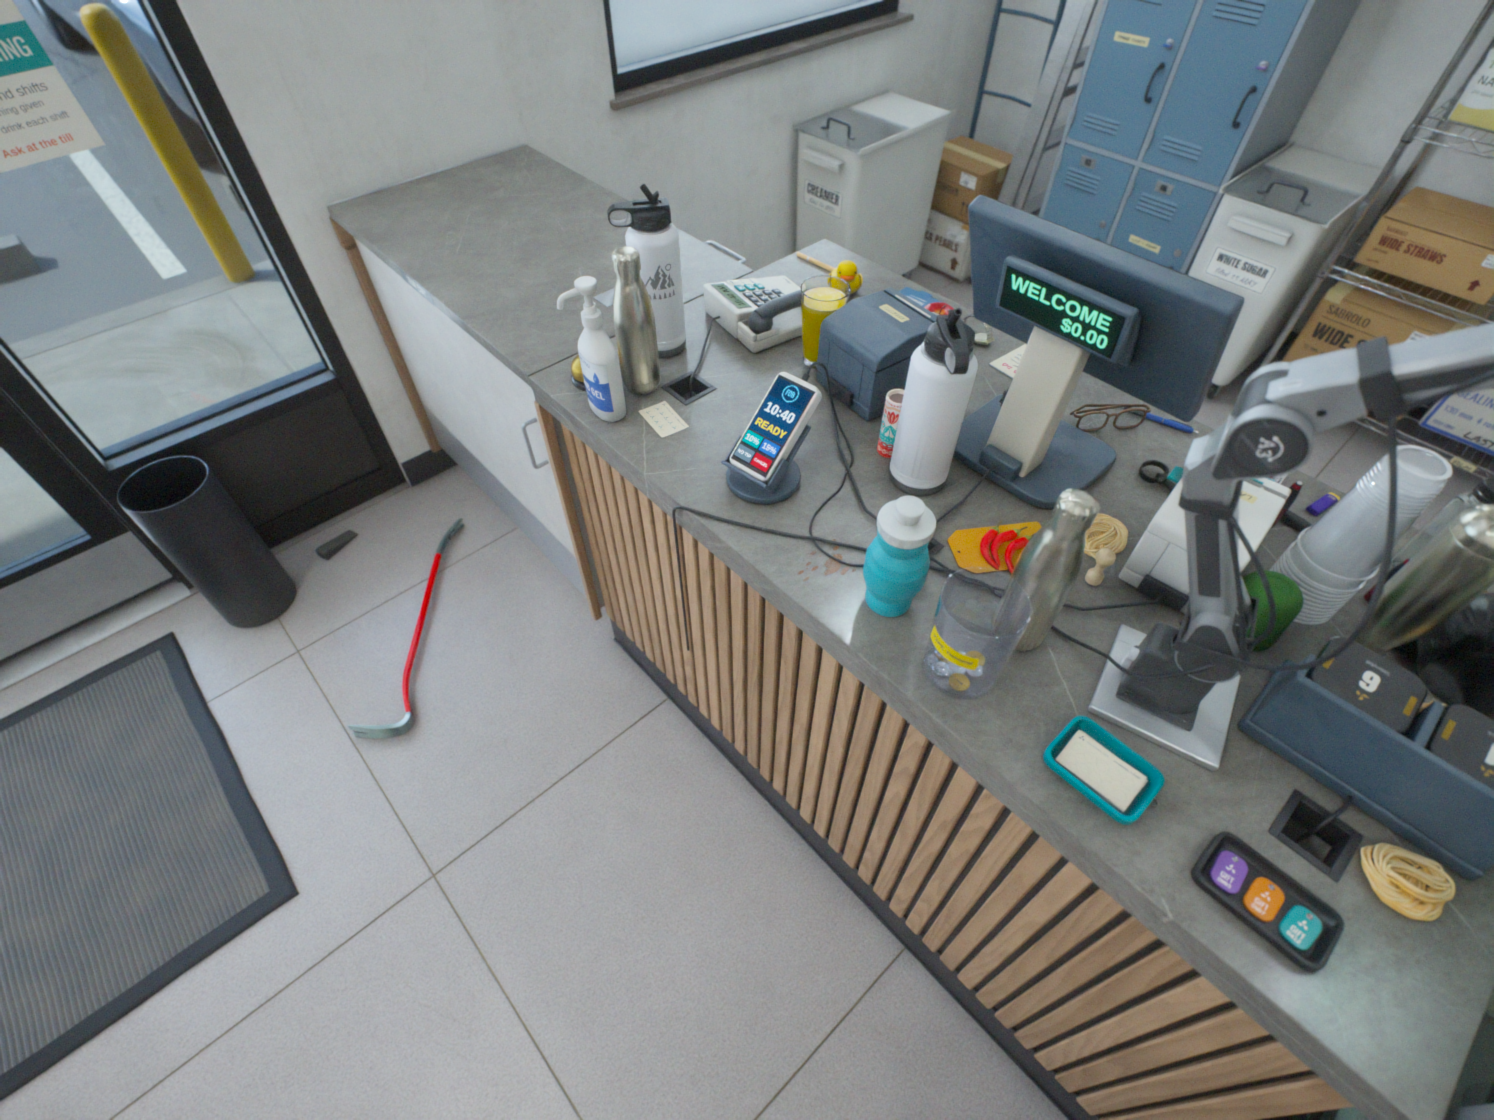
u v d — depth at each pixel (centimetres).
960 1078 142.3
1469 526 78.4
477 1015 149.3
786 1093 140.9
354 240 192.4
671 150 244.2
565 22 199.2
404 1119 138.5
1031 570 86.6
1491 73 193.9
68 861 168.7
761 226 291.6
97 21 261.8
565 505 164.5
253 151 169.4
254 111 165.4
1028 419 111.7
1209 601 77.8
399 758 185.5
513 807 177.3
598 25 205.5
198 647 207.3
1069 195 282.8
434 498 245.6
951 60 311.6
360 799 178.6
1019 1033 133.5
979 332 147.0
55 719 192.1
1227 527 70.4
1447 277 219.9
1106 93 255.6
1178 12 229.3
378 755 186.1
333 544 229.4
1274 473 63.7
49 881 165.8
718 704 166.8
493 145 204.7
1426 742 76.5
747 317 142.7
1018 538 109.1
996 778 88.1
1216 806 84.3
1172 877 79.3
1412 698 80.8
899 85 299.1
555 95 208.4
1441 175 237.4
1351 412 59.0
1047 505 113.8
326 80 171.1
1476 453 258.8
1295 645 98.5
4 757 185.3
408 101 184.7
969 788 101.7
